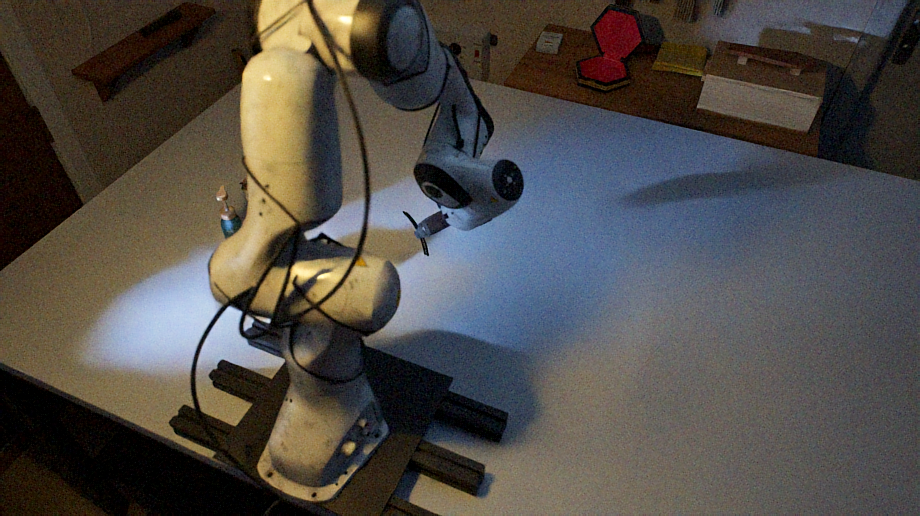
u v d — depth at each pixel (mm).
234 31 2497
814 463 1099
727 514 1038
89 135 2039
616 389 1199
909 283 1383
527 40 2368
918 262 1426
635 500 1054
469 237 1478
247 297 830
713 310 1330
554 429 1142
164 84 2257
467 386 1203
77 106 1971
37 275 1394
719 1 1970
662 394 1192
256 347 1257
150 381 1209
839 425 1149
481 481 1064
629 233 1488
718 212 1539
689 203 1561
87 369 1228
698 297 1355
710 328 1298
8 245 1902
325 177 750
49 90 1860
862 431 1140
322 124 720
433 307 1335
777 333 1290
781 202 1564
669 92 1966
